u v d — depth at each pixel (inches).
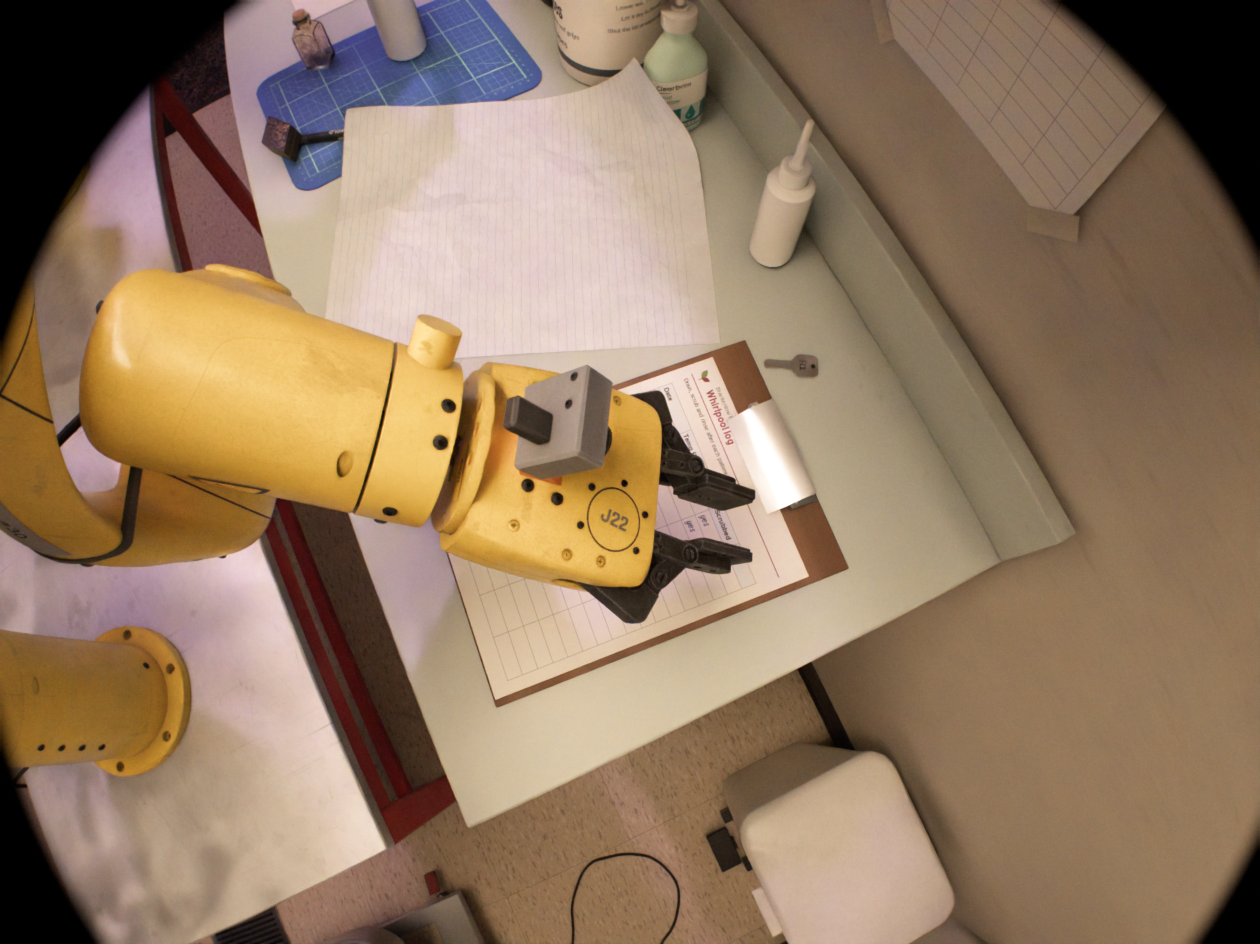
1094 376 14.28
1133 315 12.46
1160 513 13.94
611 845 50.86
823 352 21.31
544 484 10.30
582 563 10.68
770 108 20.61
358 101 23.39
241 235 62.80
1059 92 11.24
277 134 21.63
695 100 21.75
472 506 9.63
